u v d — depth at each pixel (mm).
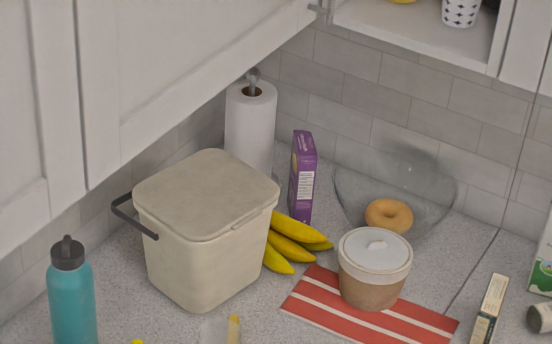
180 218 1564
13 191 997
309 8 1455
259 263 1721
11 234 1008
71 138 1041
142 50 1116
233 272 1663
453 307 1721
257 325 1654
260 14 1346
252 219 1588
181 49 1192
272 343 1622
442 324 1680
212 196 1616
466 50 1414
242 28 1314
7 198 993
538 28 1309
